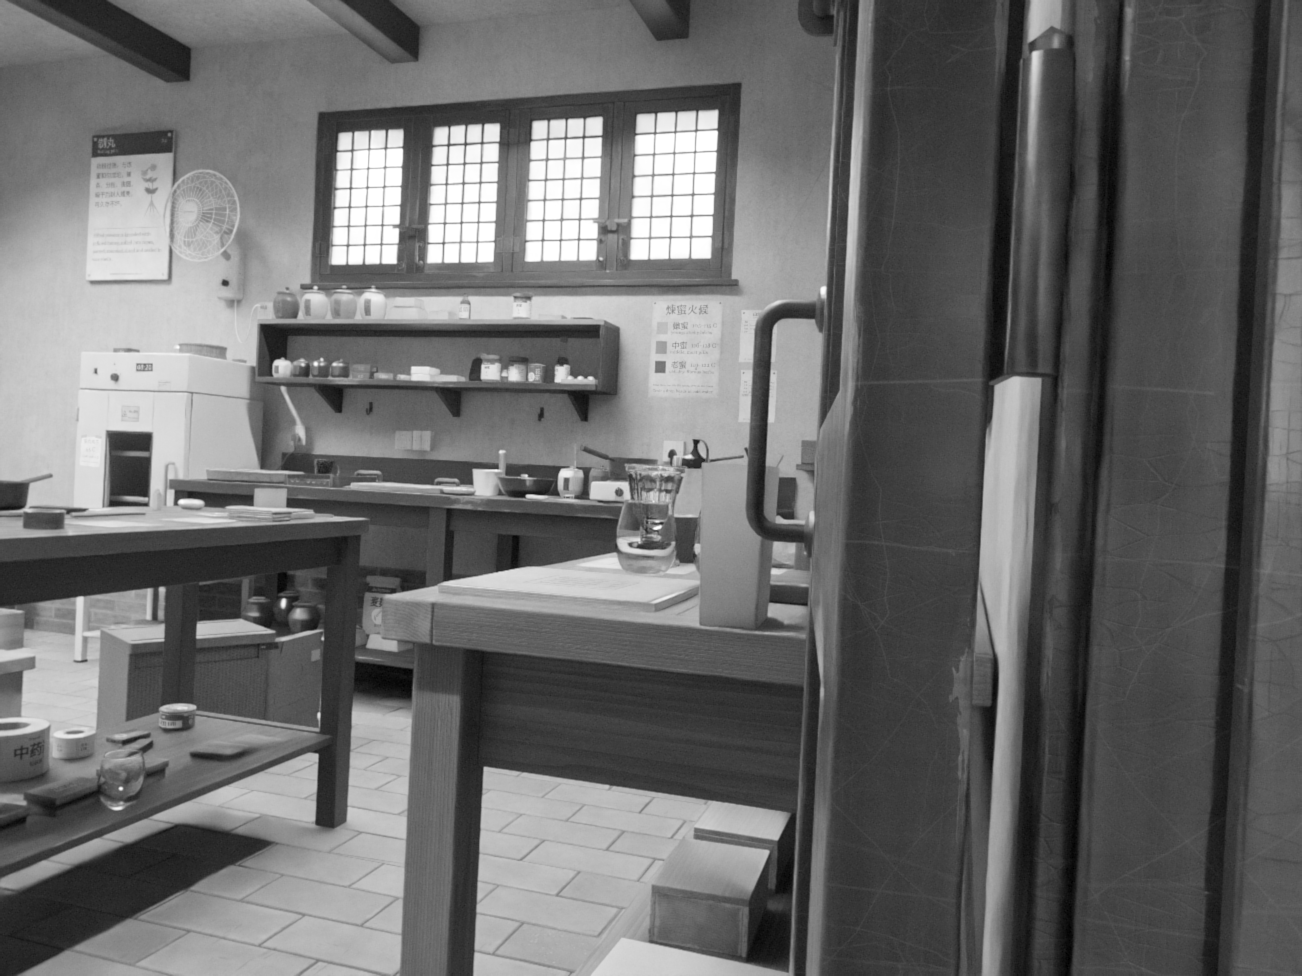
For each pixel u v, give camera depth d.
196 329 4.815
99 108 5.003
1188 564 0.272
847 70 0.667
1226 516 0.269
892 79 0.291
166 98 4.879
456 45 4.407
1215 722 0.270
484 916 2.124
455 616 0.990
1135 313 0.276
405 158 4.488
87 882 2.192
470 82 4.385
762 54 3.996
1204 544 0.271
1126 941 0.276
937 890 0.289
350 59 4.568
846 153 0.668
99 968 1.834
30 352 5.126
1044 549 0.301
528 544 4.286
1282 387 0.253
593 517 3.505
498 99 4.353
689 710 0.985
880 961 0.291
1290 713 0.252
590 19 4.218
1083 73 0.294
